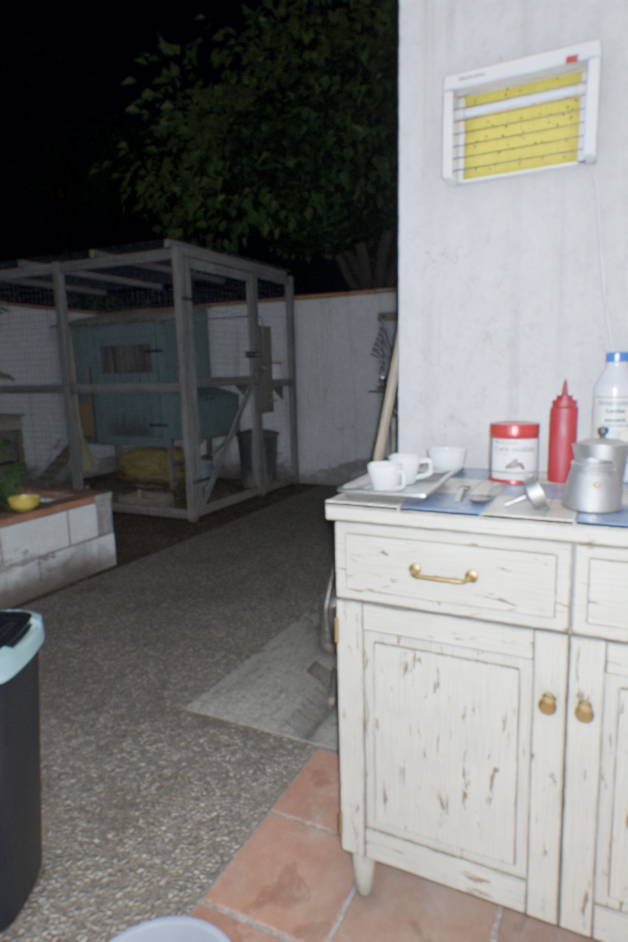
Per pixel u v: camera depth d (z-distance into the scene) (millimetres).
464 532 1034
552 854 1055
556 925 1217
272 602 2930
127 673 2270
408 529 1075
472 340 1422
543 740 1030
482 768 1090
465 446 1468
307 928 1220
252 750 1790
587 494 984
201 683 2182
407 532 1077
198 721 1945
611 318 1291
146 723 1942
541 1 1256
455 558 1043
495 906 1260
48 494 3553
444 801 1134
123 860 1401
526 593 1000
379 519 1083
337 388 5714
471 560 1031
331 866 1369
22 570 3005
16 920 1258
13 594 2964
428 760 1135
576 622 975
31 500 3015
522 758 1058
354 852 1239
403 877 1335
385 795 1188
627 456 1097
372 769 1196
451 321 1436
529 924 1220
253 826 1493
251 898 1292
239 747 1806
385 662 1141
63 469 6403
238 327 6080
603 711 986
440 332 1451
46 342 6138
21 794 1242
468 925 1219
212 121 7923
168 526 4445
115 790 1635
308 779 1658
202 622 2715
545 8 1255
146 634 2605
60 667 2331
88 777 1691
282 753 1772
